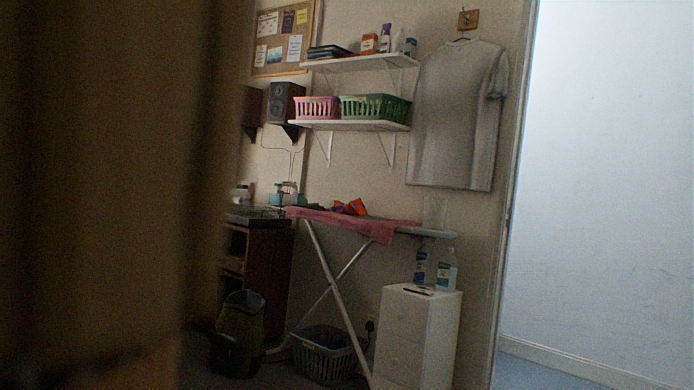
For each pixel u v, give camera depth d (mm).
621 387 2740
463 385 2181
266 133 3144
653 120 2715
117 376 600
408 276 2403
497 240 2098
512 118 2081
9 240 390
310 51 2674
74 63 381
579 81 2984
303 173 2925
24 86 382
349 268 2431
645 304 2696
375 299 2531
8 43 370
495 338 2142
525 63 2083
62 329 399
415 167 2330
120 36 396
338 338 2687
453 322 2123
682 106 2628
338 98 2480
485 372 2114
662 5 2713
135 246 428
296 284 2930
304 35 2934
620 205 2802
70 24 378
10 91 375
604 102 2885
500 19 2150
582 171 2947
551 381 2765
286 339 2703
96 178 400
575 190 2968
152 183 433
